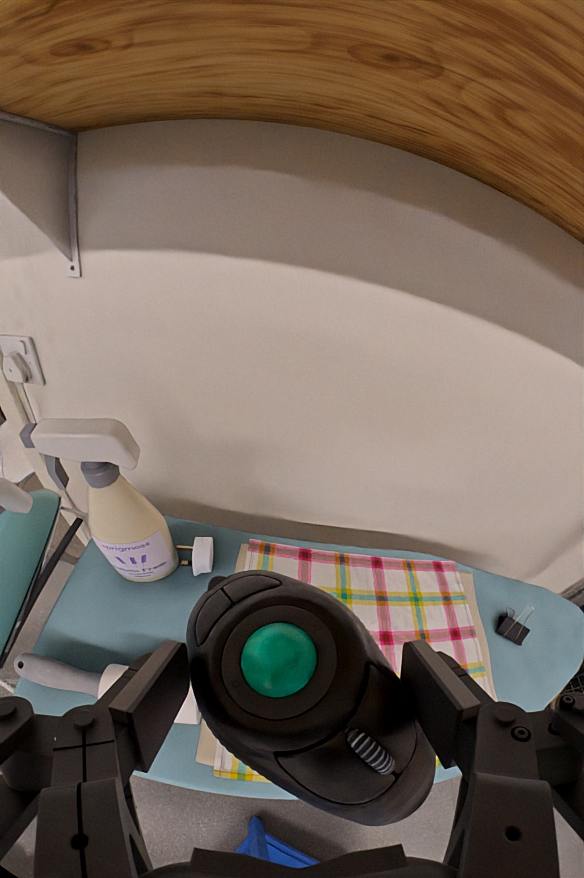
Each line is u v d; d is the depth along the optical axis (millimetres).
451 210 209
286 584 96
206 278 263
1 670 508
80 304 272
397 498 468
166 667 58
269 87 112
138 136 165
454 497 465
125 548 246
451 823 402
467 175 183
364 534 543
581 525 550
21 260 226
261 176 201
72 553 1000
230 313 287
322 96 118
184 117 155
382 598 354
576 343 275
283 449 407
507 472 424
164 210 216
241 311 285
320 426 378
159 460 434
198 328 297
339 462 419
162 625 269
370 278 259
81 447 177
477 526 527
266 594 91
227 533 395
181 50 69
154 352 316
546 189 140
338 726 51
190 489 476
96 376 337
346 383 336
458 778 543
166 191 204
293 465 426
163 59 74
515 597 371
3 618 182
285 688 59
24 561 240
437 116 110
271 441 398
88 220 212
